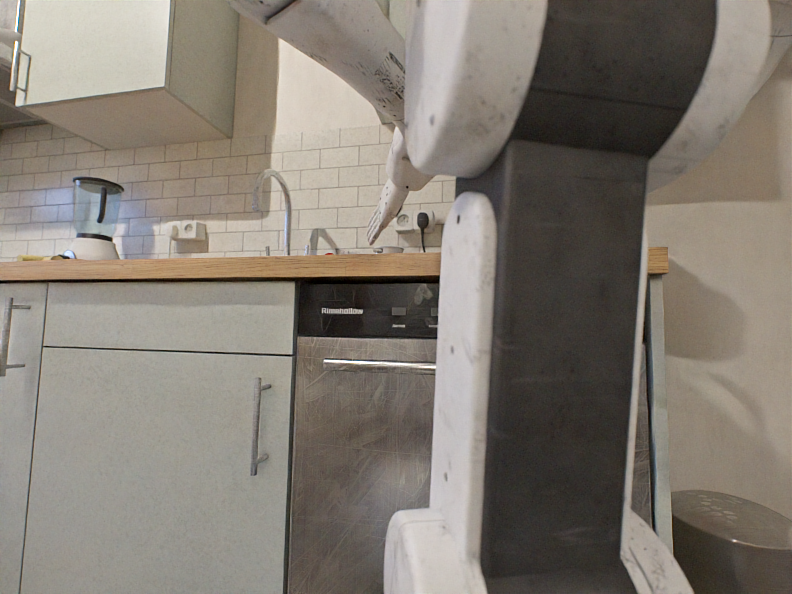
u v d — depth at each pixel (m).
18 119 1.618
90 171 1.596
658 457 0.566
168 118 1.330
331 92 1.402
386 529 0.647
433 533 0.275
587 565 0.263
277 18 0.362
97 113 1.306
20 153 1.687
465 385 0.259
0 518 0.810
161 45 1.165
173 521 0.725
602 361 0.257
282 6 0.357
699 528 0.801
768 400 1.045
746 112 1.114
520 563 0.253
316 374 0.696
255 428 0.659
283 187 1.252
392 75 0.429
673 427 1.086
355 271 0.667
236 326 0.731
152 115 1.312
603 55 0.209
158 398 0.754
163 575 0.720
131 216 1.533
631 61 0.213
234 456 0.710
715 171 1.118
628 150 0.249
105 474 0.765
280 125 1.435
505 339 0.242
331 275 0.676
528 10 0.195
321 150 1.381
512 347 0.243
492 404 0.245
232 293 0.739
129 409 0.766
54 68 1.249
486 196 0.263
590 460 0.259
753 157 1.101
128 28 1.197
